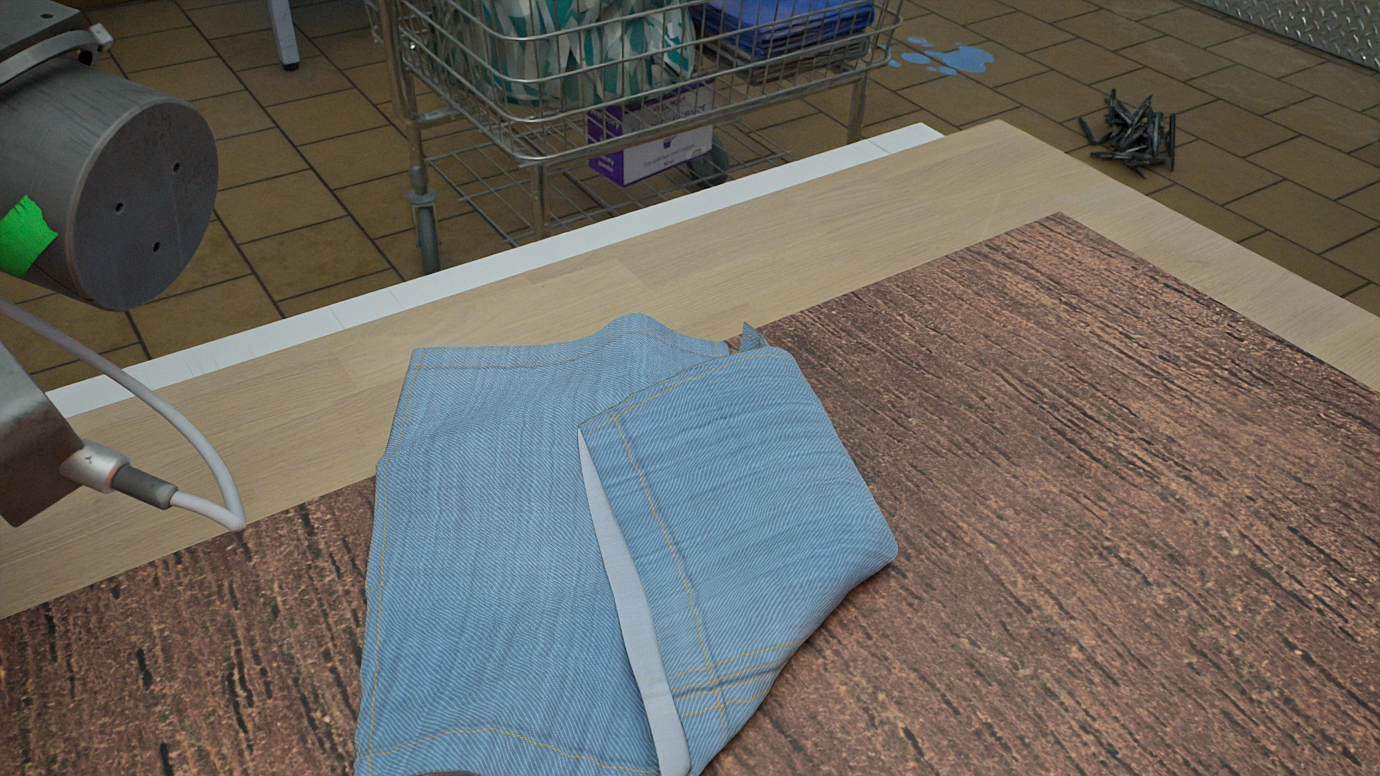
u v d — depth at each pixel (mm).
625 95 1569
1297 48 2840
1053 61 2745
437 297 670
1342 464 570
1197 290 688
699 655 440
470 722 415
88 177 294
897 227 741
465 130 2383
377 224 2083
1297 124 2508
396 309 660
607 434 538
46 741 430
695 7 1695
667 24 1569
